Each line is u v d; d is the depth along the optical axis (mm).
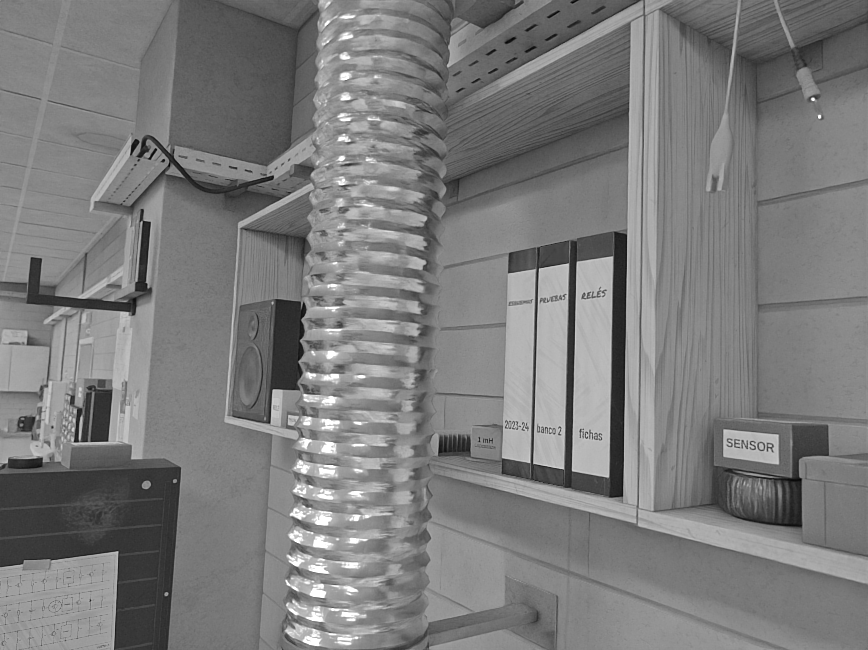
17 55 2438
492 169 1240
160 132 2004
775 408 760
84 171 3854
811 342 733
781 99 785
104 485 1336
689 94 726
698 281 718
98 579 1321
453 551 1238
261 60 2089
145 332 1932
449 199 1350
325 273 831
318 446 820
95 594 1316
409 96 858
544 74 865
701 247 724
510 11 1053
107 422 3769
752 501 614
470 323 1255
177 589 1866
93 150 3475
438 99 891
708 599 808
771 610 744
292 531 850
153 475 1390
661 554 868
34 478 1267
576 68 845
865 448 680
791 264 759
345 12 872
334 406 811
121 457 1396
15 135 3286
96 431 3737
